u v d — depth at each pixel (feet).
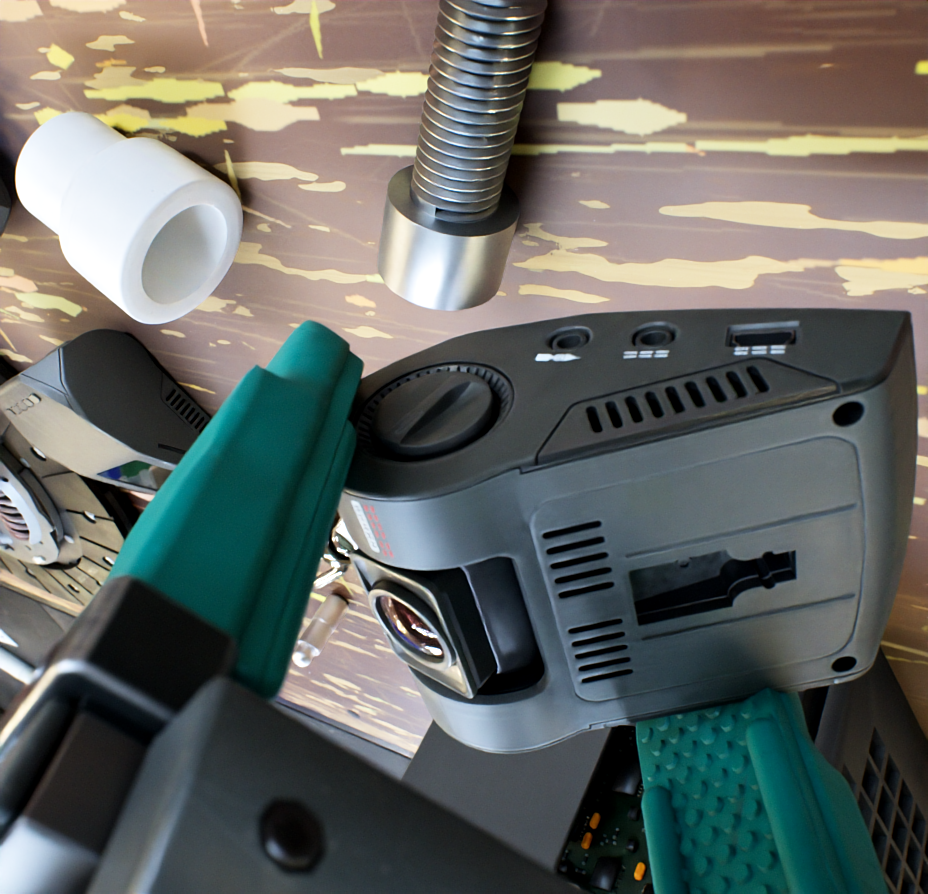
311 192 0.784
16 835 0.184
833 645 0.447
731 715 0.472
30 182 0.789
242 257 0.895
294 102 0.720
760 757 0.429
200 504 0.278
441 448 0.396
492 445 0.384
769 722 0.443
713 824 0.441
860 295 0.603
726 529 0.397
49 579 1.925
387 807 0.198
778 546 0.404
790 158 0.560
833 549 0.406
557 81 0.597
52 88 0.851
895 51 0.490
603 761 0.956
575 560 0.410
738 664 0.454
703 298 0.666
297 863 0.173
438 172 0.603
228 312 0.976
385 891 0.183
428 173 0.614
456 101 0.566
